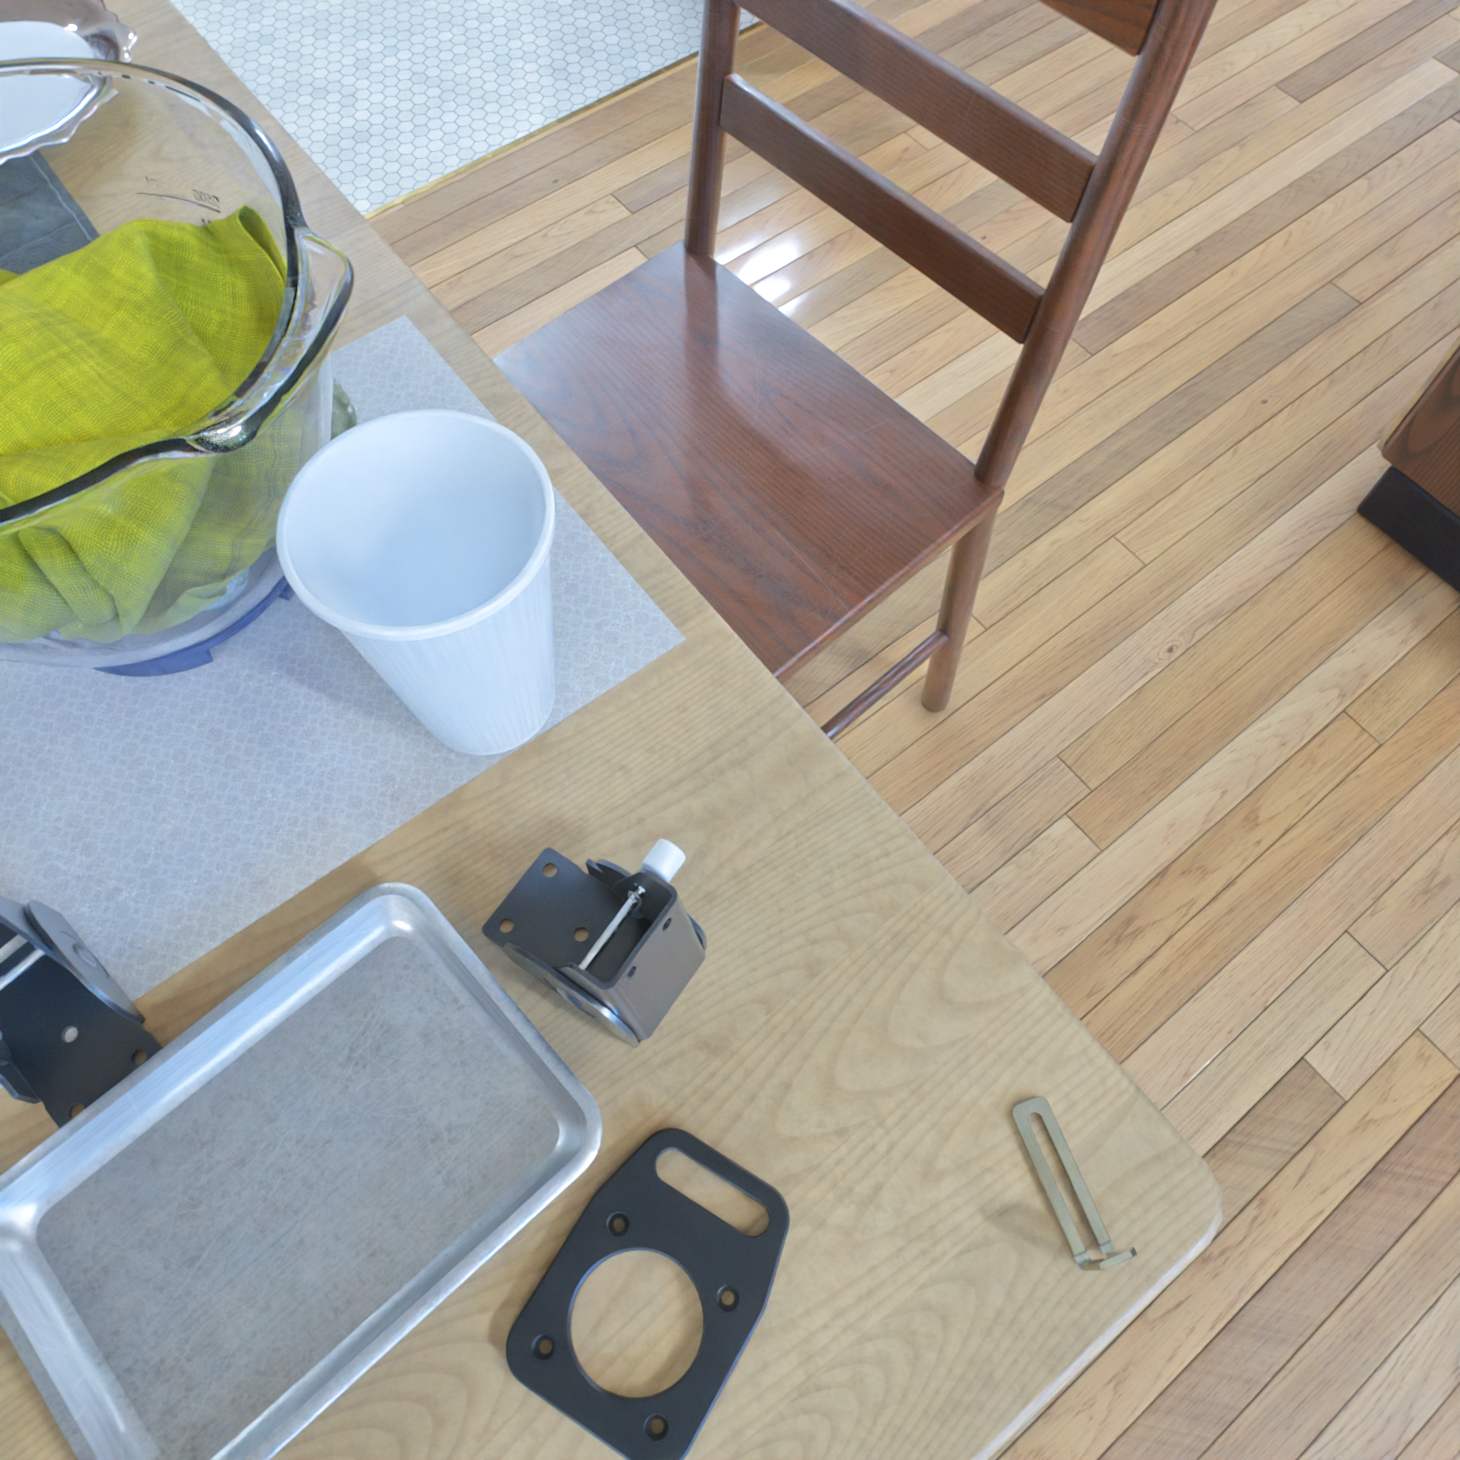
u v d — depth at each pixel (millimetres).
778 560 889
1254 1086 1158
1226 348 1603
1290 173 1768
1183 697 1356
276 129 680
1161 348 1603
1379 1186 1114
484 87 1855
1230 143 1799
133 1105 420
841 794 488
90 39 693
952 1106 431
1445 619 1406
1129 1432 1022
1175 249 1691
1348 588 1425
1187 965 1212
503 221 1714
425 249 1688
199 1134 425
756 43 1907
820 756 496
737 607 870
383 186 1749
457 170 1764
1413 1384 1037
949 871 1259
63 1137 408
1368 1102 1149
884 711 1347
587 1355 394
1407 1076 1161
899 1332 397
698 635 523
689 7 1951
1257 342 1609
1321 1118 1143
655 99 1841
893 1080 436
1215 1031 1182
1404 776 1310
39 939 414
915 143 1794
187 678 512
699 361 980
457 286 1654
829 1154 424
